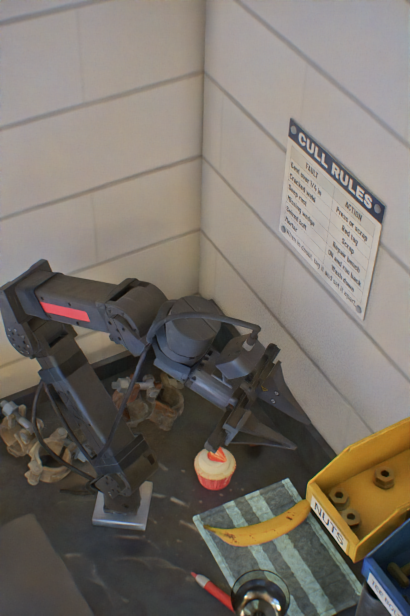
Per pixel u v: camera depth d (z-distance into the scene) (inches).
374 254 49.53
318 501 47.20
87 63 55.27
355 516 47.25
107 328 48.99
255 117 56.07
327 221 52.58
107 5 53.52
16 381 69.33
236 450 65.92
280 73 51.96
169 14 55.94
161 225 66.62
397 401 52.68
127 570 59.32
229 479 63.78
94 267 65.96
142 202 64.34
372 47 44.06
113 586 58.54
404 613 43.06
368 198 48.29
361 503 48.39
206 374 46.78
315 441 62.40
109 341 71.64
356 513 47.37
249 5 52.43
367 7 43.40
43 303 52.33
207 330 45.05
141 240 66.58
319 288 56.19
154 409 66.04
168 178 64.14
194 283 72.29
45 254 62.96
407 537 45.57
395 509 48.16
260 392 48.92
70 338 56.05
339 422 59.71
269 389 48.20
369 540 45.38
